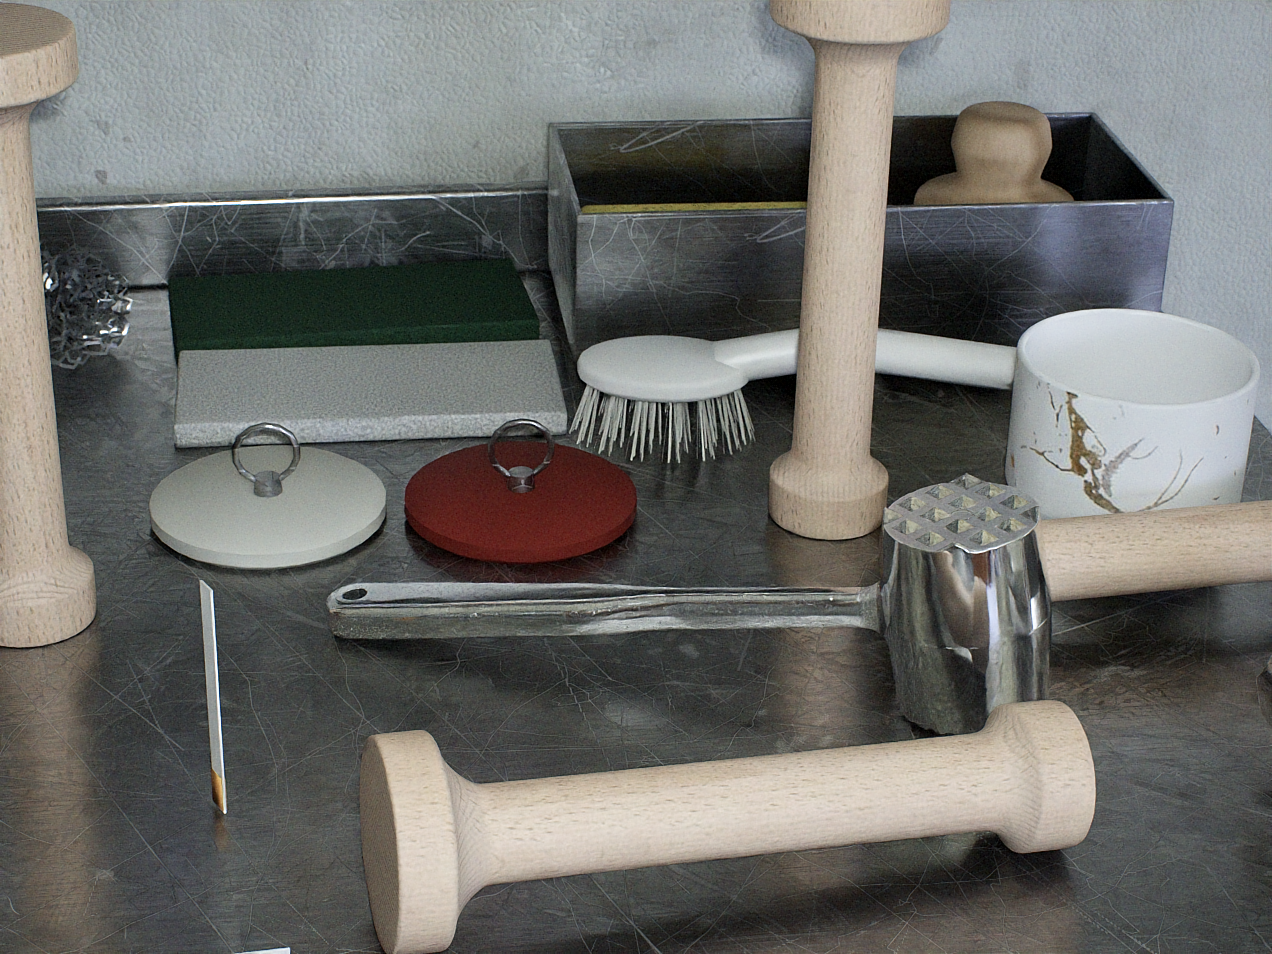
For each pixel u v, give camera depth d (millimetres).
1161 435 837
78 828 717
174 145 1079
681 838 672
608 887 698
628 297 976
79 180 1079
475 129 1099
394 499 904
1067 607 846
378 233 1079
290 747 758
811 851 716
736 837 677
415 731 664
